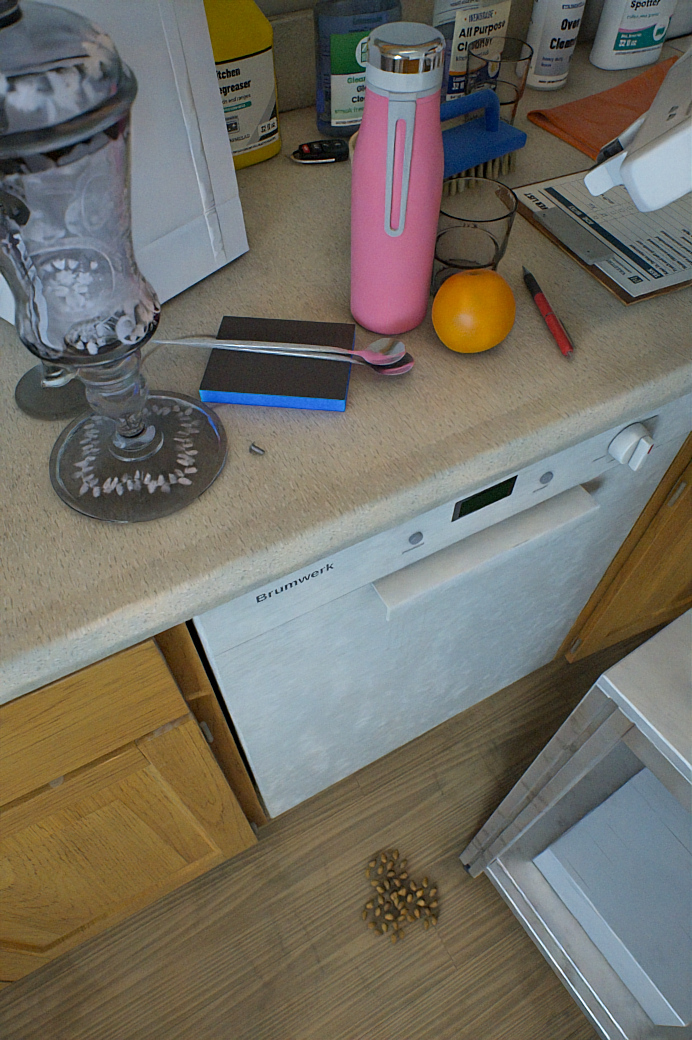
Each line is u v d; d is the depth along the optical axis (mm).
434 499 507
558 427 533
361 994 1055
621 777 1108
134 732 585
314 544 473
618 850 950
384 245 525
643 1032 909
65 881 777
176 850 908
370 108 464
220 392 538
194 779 739
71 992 1056
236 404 547
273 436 525
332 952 1088
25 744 509
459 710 1194
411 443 521
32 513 479
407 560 628
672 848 952
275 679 694
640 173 410
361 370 572
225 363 557
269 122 763
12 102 270
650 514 916
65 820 656
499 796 1232
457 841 1187
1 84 268
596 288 643
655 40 936
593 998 940
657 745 494
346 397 547
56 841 677
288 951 1089
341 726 922
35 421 534
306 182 763
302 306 625
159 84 515
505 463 523
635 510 866
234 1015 1039
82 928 968
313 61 840
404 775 1254
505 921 1114
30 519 476
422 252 537
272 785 964
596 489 748
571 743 614
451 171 712
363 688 851
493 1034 1026
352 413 541
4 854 641
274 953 1087
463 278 541
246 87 719
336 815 1212
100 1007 1045
